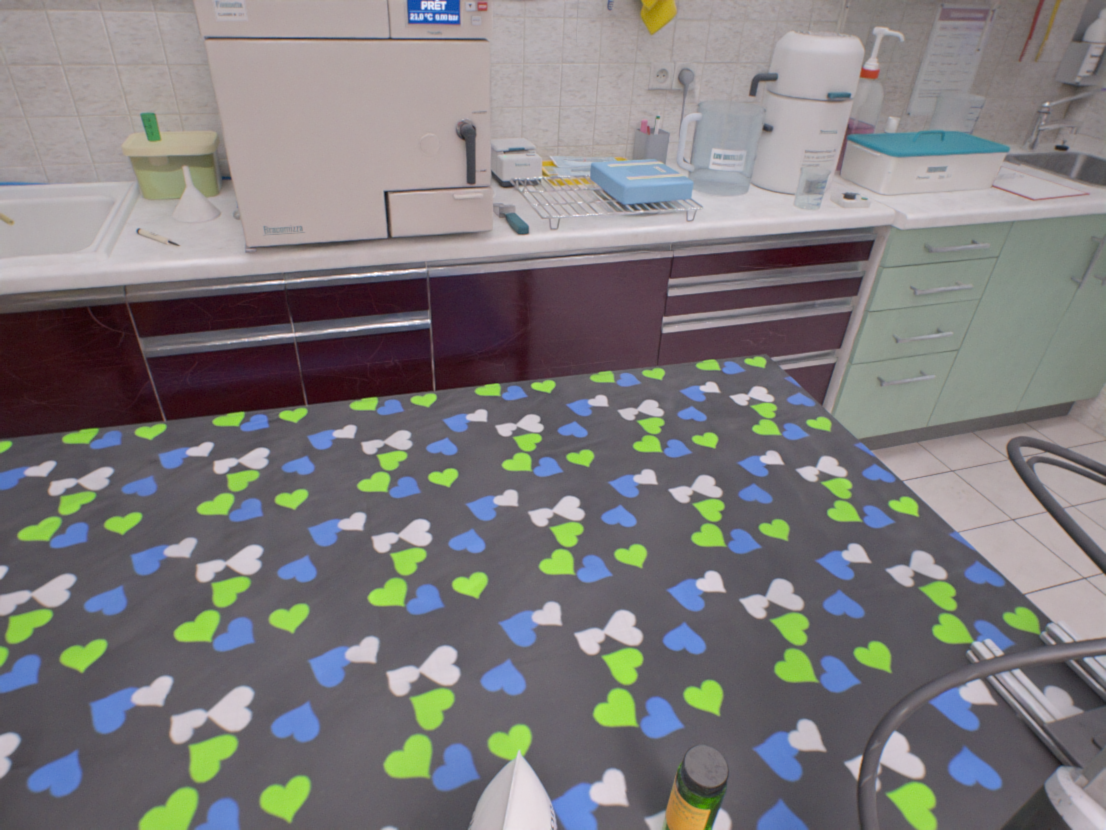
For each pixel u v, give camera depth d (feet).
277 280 4.850
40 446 2.853
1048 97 8.052
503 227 5.241
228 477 2.741
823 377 6.928
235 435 2.966
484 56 4.304
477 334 5.494
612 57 6.363
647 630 2.214
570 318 5.669
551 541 2.522
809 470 2.925
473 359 5.608
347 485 2.730
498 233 5.133
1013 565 6.536
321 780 1.786
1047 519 7.091
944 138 6.640
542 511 2.652
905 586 2.412
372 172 4.482
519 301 5.444
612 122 6.692
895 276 6.320
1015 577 6.410
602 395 3.340
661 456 2.964
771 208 5.879
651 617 2.257
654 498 2.739
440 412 3.168
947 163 6.298
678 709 1.991
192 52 5.407
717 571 2.434
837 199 6.019
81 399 4.842
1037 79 7.871
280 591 2.284
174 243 4.655
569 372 5.964
